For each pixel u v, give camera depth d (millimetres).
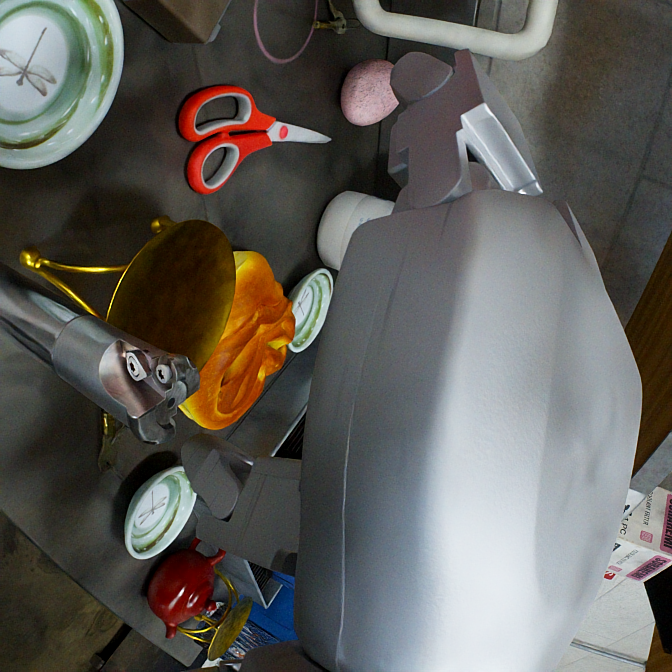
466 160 84
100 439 327
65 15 169
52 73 181
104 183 253
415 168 89
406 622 56
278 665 66
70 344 140
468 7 435
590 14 402
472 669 55
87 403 304
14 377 238
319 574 67
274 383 567
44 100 184
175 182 308
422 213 74
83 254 259
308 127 433
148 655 1971
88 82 199
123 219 279
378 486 60
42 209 220
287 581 668
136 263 215
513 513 58
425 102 103
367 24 316
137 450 374
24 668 1428
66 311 149
